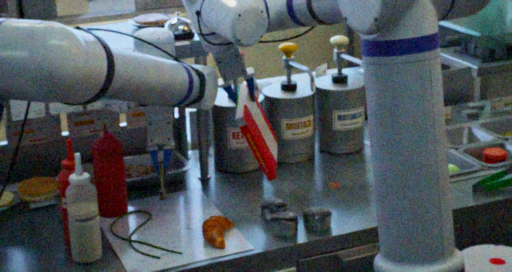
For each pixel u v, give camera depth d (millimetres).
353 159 2570
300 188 2381
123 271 1973
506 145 2628
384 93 1471
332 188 2374
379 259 1575
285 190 2371
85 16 4176
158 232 2147
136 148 2581
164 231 2151
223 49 2097
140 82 1696
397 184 1496
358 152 2622
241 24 1905
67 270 1987
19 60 1424
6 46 1435
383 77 1465
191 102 1952
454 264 1526
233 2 1922
